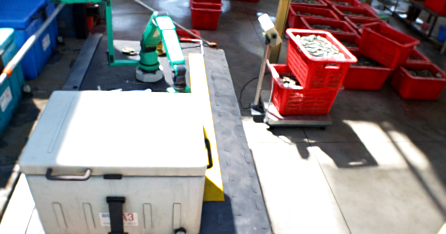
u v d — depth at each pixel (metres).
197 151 1.131
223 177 1.587
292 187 2.610
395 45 3.688
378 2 7.554
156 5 5.528
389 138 3.279
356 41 4.602
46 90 1.972
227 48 4.478
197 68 2.383
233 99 2.204
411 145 3.227
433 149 3.215
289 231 2.273
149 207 1.160
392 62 3.789
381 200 2.593
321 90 3.037
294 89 2.942
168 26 1.737
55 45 2.402
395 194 2.661
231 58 4.255
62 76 2.117
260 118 3.295
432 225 2.429
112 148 1.092
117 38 4.361
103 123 1.187
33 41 1.807
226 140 1.822
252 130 3.129
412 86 3.849
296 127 3.246
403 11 6.871
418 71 4.081
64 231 1.190
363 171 2.846
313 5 5.561
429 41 5.850
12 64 1.570
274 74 3.090
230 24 5.190
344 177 2.762
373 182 2.749
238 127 1.967
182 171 1.085
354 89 3.999
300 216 2.388
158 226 1.232
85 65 2.259
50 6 2.247
